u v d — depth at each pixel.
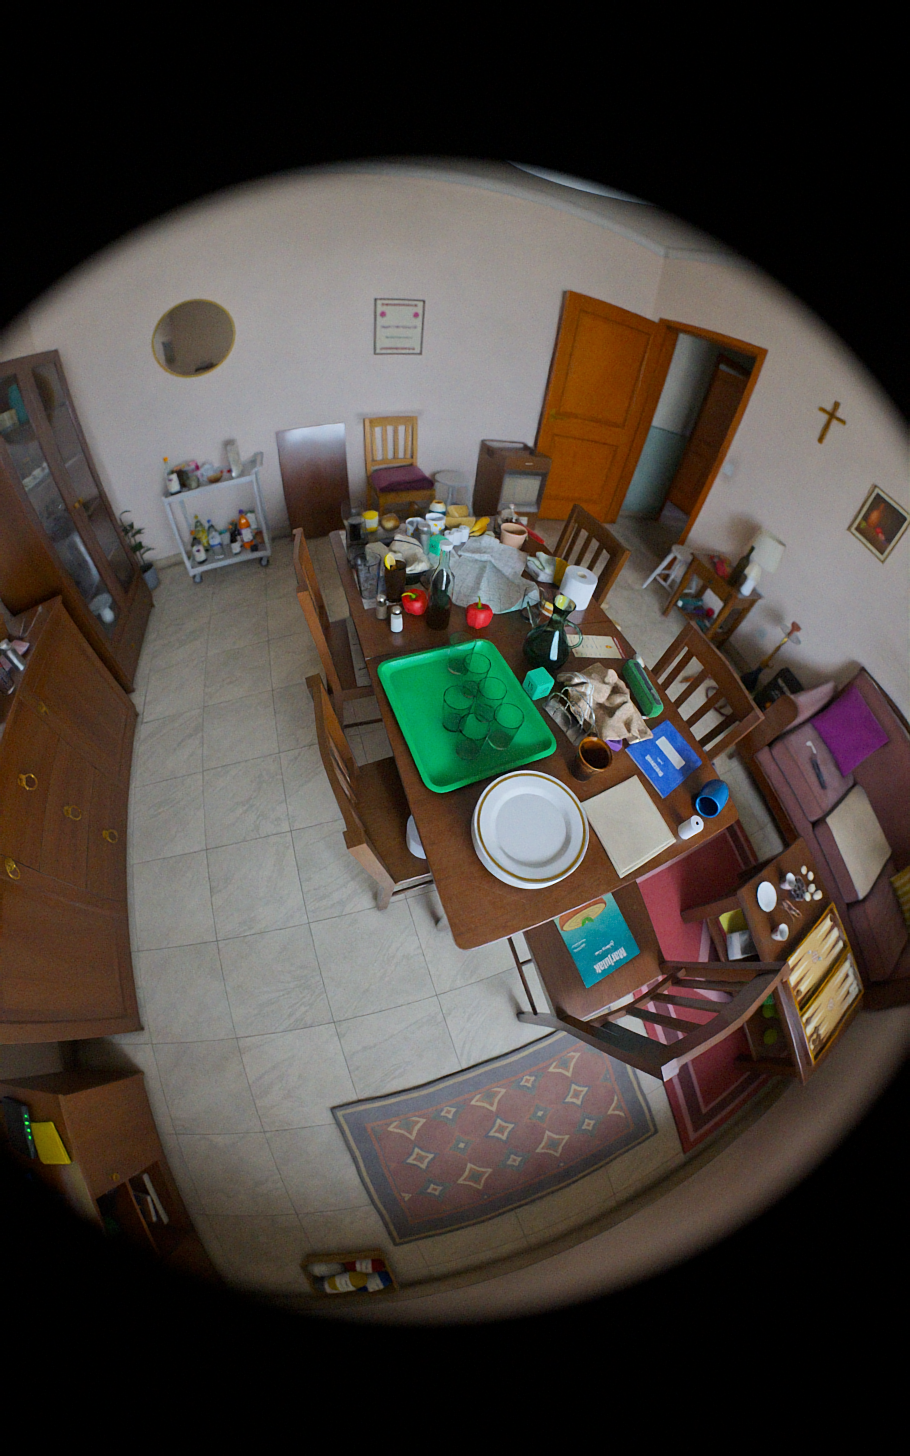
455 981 1.294
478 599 1.251
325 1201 0.767
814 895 1.015
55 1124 0.450
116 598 1.751
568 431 2.453
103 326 0.973
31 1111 0.442
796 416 1.127
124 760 1.581
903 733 1.063
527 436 2.590
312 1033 1.156
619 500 3.132
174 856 1.471
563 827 0.806
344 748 1.076
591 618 1.255
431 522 1.398
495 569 1.363
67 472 1.145
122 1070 0.938
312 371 1.802
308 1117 0.970
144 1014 1.094
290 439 2.157
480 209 0.925
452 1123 0.984
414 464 2.555
